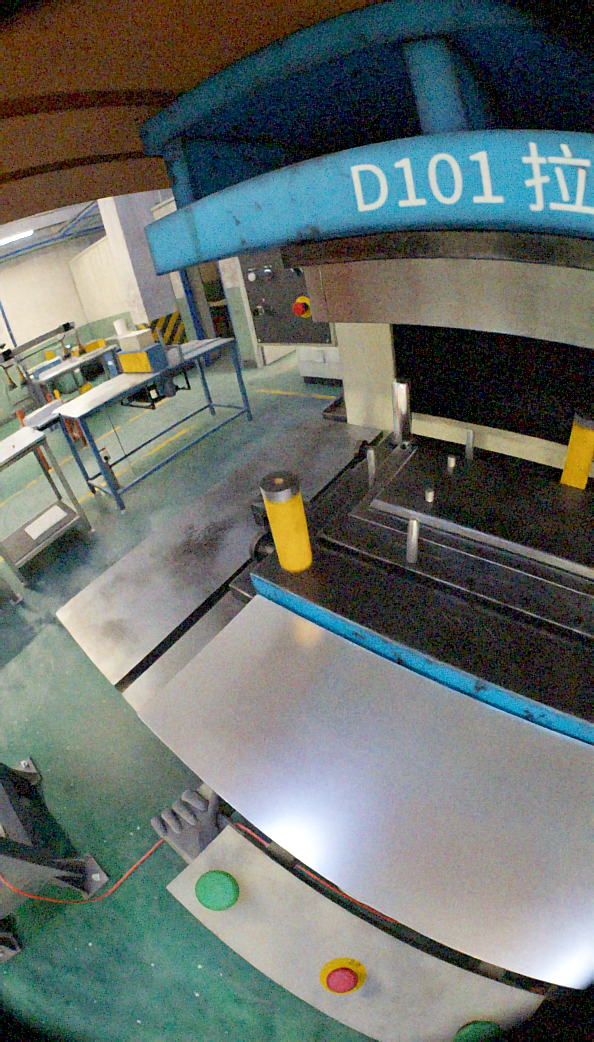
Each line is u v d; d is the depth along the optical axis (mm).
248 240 201
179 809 580
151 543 768
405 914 174
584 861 153
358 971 251
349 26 87
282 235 186
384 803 253
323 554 469
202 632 567
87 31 66
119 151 238
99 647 575
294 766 296
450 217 128
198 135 201
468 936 144
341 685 351
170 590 651
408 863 207
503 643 318
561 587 305
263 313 1037
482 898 166
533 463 520
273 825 256
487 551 363
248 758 309
